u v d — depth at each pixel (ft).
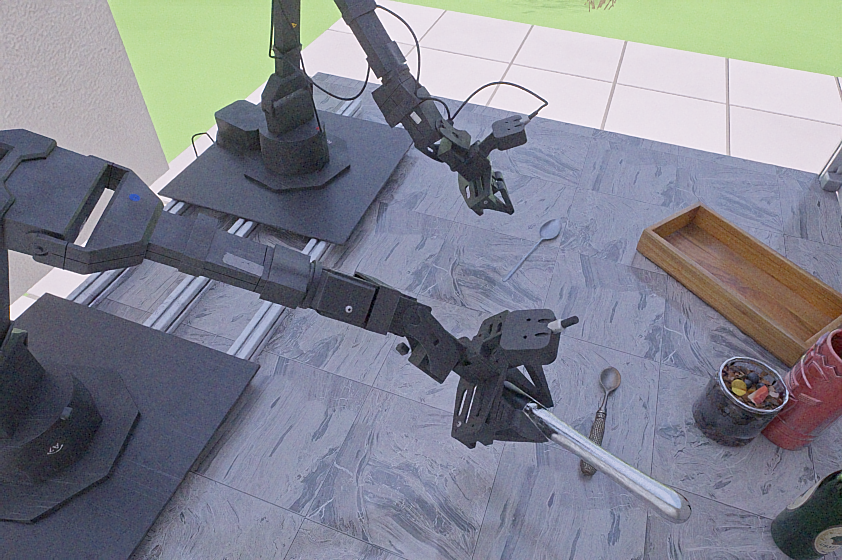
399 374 2.681
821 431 2.313
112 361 2.551
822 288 2.922
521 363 1.672
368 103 4.403
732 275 3.142
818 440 2.495
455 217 3.483
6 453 1.977
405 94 2.648
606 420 2.538
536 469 2.371
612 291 3.085
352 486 2.302
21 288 6.565
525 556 2.132
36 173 1.377
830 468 2.406
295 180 3.459
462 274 3.147
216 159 3.640
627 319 2.950
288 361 2.717
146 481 2.175
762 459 2.427
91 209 1.489
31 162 1.391
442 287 3.075
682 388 2.665
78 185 1.413
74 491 2.112
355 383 2.641
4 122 5.852
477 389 1.851
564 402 2.597
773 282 3.112
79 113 6.663
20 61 5.838
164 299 2.968
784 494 2.322
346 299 1.566
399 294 1.652
